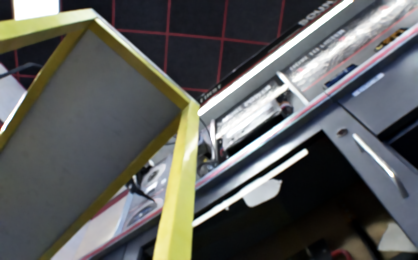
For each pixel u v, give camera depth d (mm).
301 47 1942
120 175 775
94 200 828
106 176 808
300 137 646
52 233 893
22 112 714
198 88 3619
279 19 3297
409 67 555
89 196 834
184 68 3532
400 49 610
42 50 3473
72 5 3277
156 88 714
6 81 3454
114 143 770
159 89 687
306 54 1914
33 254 932
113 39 646
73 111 740
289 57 1969
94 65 696
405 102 493
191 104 693
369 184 422
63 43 650
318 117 655
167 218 350
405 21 1353
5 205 859
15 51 3476
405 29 1265
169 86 684
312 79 1585
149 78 678
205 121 2151
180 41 3417
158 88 686
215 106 2109
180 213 353
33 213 866
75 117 745
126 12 3304
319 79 1529
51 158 792
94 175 807
